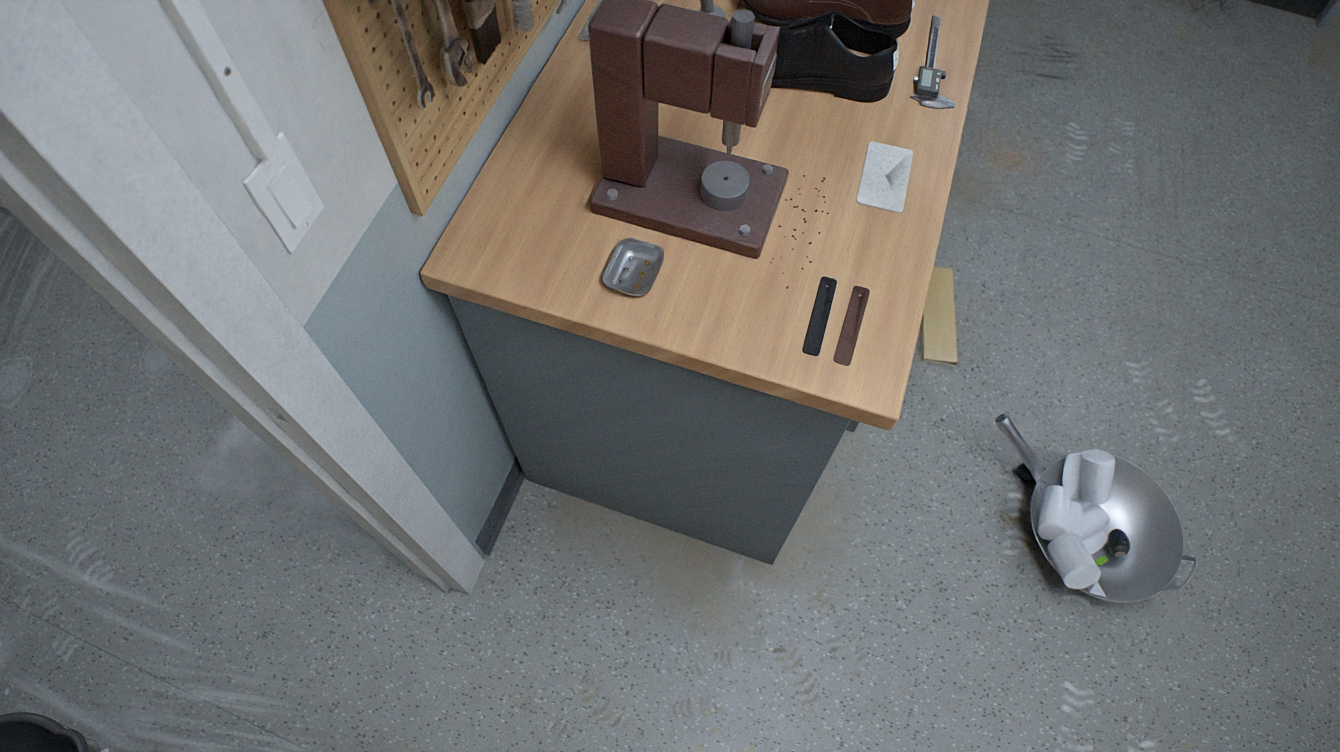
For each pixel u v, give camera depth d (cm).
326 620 176.6
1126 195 230.0
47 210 58.8
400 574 181.4
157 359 209.8
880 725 164.0
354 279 97.0
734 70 89.2
